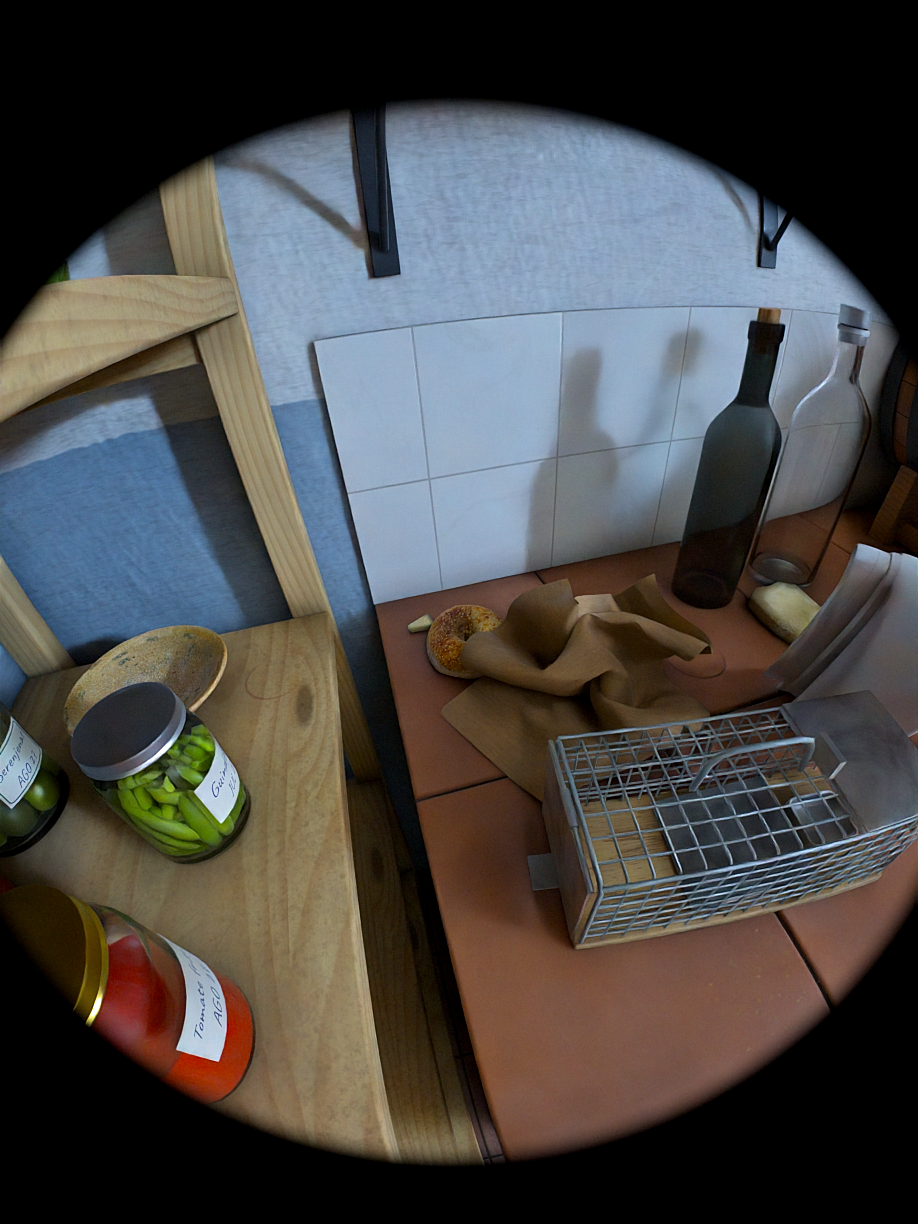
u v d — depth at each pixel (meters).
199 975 0.192
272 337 0.392
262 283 0.363
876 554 0.230
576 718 0.404
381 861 0.633
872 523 0.655
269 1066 0.210
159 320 0.157
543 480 0.538
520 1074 0.230
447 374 0.442
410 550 0.552
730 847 0.302
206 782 0.277
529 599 0.429
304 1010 0.233
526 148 0.337
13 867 0.297
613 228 0.394
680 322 0.457
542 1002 0.259
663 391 0.503
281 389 0.421
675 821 0.327
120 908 0.278
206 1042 0.173
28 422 0.372
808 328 0.487
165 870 0.299
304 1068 0.210
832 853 0.227
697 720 0.290
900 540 0.590
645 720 0.357
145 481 0.437
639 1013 0.248
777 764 0.259
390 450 0.475
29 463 0.393
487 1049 0.242
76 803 0.343
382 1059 0.452
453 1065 0.692
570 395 0.483
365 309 0.396
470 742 0.414
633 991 0.258
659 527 0.622
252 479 0.414
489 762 0.396
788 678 0.387
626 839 0.325
